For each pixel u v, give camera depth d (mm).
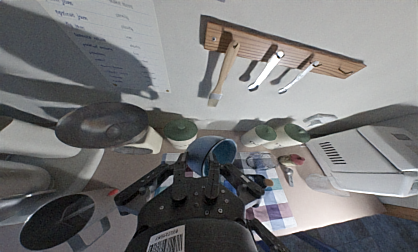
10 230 274
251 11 150
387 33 183
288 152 620
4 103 315
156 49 191
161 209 75
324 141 578
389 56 223
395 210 524
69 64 211
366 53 215
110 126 305
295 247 1028
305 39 186
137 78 249
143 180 100
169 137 348
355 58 224
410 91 341
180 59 211
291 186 500
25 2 134
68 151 346
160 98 322
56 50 187
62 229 251
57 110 360
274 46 185
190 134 367
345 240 1152
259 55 199
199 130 579
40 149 284
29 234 211
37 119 412
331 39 188
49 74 230
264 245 795
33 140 267
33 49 184
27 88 264
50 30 160
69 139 223
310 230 1138
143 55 200
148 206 76
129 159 425
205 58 211
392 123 556
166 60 212
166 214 71
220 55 207
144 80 255
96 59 203
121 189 367
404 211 502
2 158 349
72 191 318
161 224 51
